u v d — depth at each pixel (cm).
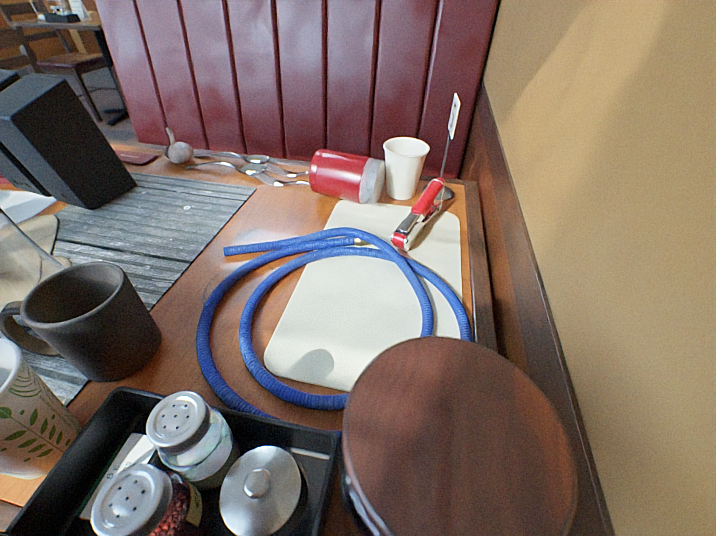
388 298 42.4
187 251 48.6
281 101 104.9
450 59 88.8
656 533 15.2
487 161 66.7
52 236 50.2
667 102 19.0
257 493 19.7
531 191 39.4
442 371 16.0
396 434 13.8
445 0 82.1
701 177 15.9
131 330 31.5
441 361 16.4
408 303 41.8
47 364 34.5
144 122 117.5
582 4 32.9
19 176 55.5
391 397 14.9
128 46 104.0
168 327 38.7
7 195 59.5
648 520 15.8
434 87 93.2
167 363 35.3
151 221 54.0
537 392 15.2
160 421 21.7
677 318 16.1
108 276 33.2
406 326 39.1
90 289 33.6
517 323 36.5
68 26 226.3
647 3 22.3
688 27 18.2
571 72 33.1
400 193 59.7
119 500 18.4
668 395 15.9
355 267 46.6
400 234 45.9
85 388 33.0
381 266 46.9
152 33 100.4
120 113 293.4
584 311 24.3
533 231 36.8
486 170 66.3
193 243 50.0
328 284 44.0
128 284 31.1
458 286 44.2
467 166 93.4
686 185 16.8
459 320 38.6
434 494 12.2
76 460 24.9
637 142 21.2
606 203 23.6
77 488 25.3
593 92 28.0
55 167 48.9
